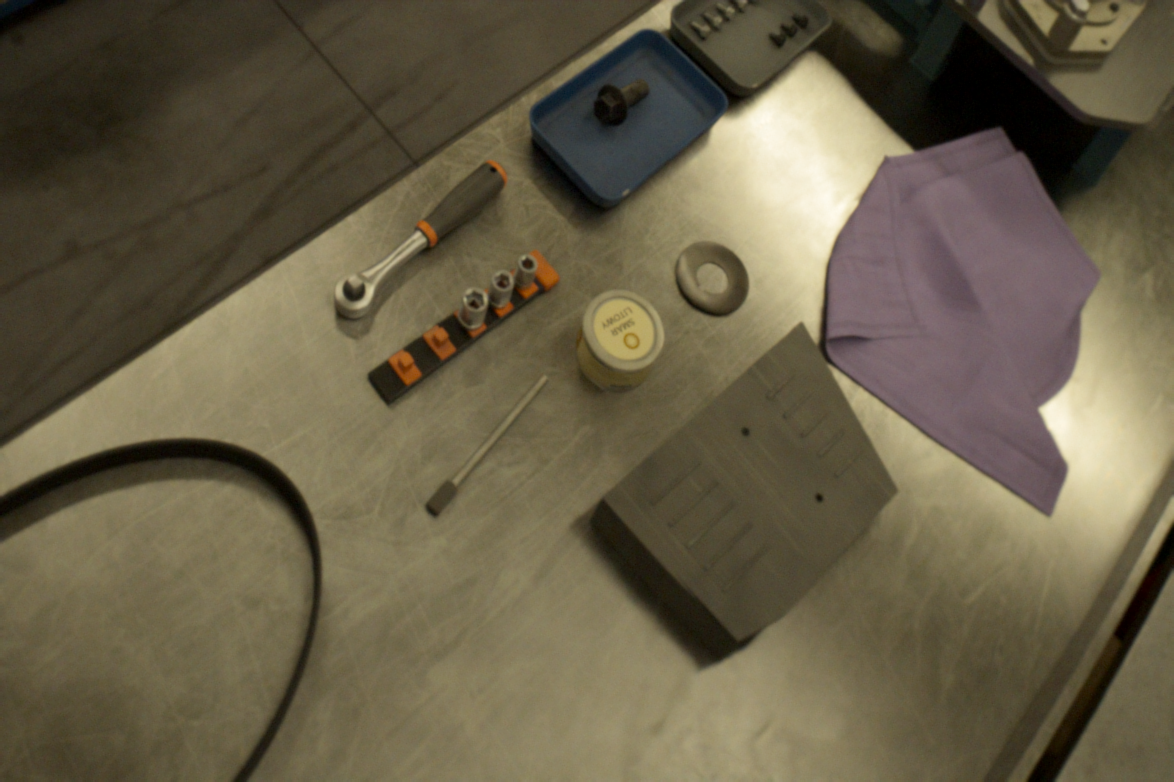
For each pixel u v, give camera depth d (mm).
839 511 911
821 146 1210
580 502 926
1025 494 985
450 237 1067
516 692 822
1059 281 1140
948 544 947
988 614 909
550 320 1029
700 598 849
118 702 767
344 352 976
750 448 936
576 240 1087
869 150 1218
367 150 2195
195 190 2074
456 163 1120
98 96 2163
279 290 1002
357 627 834
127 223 2006
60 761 733
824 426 959
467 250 1061
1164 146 1298
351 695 801
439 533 891
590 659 846
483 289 1038
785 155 1194
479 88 2335
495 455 941
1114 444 1032
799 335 1013
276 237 2044
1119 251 1185
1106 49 1191
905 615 901
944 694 861
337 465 912
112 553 834
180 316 1915
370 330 994
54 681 767
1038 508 978
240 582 840
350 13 2402
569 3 2525
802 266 1110
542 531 906
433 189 1097
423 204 1084
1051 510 977
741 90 1218
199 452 891
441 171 1111
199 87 2219
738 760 811
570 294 1050
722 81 1231
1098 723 866
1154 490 1005
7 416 1747
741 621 842
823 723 836
